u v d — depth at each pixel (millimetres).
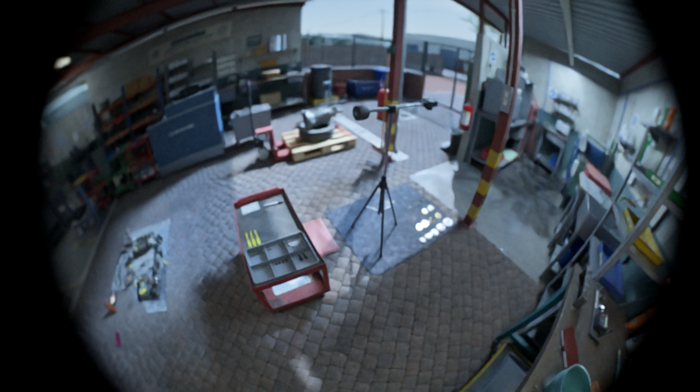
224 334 929
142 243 1193
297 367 870
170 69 2602
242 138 3190
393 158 3129
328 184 2548
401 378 832
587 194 1021
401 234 1945
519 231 1908
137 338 440
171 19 1979
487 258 1660
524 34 2551
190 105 2237
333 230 1965
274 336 1046
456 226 2025
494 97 2349
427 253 1763
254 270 1043
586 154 1934
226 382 584
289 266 1108
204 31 2937
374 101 5828
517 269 1488
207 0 2135
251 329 1045
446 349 990
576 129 2344
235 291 1288
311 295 1227
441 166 3016
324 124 3527
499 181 2766
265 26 3895
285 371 820
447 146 3374
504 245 1767
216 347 804
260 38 4028
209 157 2854
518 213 2166
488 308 1219
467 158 3132
